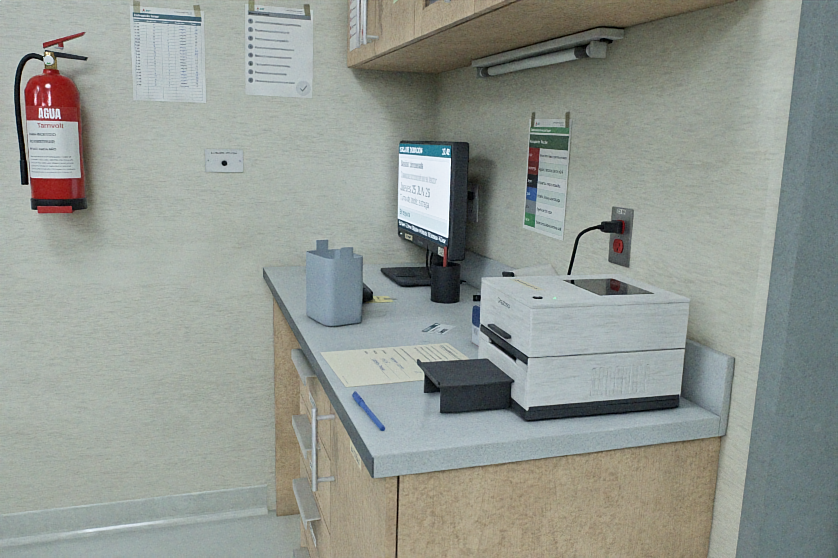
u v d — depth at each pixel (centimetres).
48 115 199.3
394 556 104.2
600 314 111.9
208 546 235.3
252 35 227.6
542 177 176.5
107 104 218.7
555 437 107.5
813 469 110.9
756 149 109.8
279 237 242.4
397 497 103.2
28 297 221.9
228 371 245.6
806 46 98.7
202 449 247.9
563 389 112.6
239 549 234.1
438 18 150.3
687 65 124.3
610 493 113.9
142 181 225.9
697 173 122.8
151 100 222.1
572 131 162.4
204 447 248.0
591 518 113.7
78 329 228.2
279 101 234.1
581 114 158.4
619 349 114.0
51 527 236.7
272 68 231.3
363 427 108.5
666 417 115.8
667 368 117.3
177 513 249.1
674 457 116.6
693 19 122.4
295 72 233.8
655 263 134.9
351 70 239.4
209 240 235.6
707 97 119.8
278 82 232.7
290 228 243.0
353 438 109.9
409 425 109.7
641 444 112.7
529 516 109.9
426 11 157.6
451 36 159.7
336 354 144.5
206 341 241.4
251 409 250.6
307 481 173.7
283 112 235.2
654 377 116.9
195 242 234.3
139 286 231.5
